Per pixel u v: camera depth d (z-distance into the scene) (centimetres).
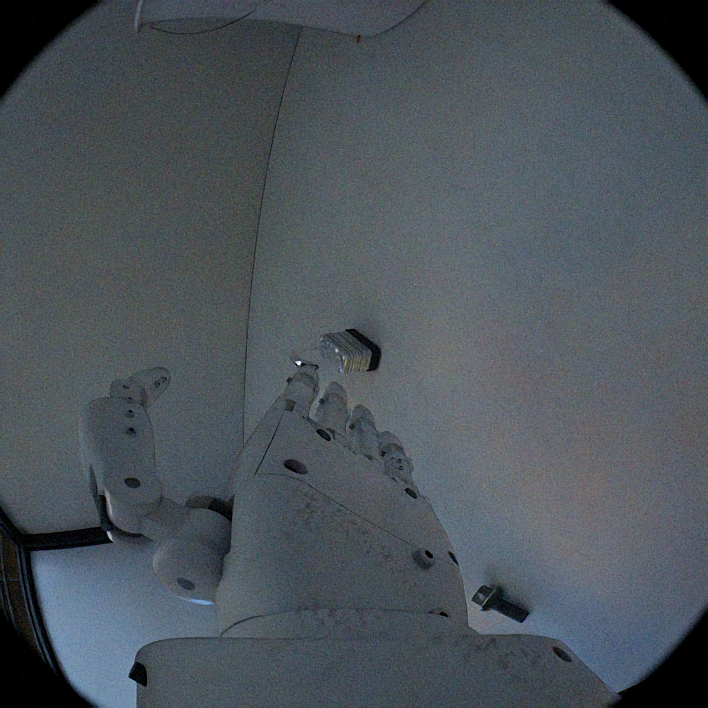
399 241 31.1
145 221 46.6
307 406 15.0
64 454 56.3
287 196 48.1
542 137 17.6
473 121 21.7
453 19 19.0
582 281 18.1
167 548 5.4
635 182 13.3
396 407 34.8
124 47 25.9
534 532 22.5
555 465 21.0
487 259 23.8
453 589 7.3
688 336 12.4
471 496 27.8
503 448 24.8
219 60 36.8
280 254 52.2
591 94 13.3
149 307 54.9
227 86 40.6
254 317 65.1
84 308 47.0
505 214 21.8
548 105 16.3
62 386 50.3
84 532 67.5
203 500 7.5
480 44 18.3
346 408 18.3
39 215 33.7
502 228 22.2
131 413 8.6
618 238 15.4
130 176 40.9
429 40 22.0
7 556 85.0
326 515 7.1
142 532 6.2
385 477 12.3
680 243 11.8
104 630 48.0
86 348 50.6
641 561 14.2
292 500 7.0
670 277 12.9
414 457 33.5
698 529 10.6
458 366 27.7
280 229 51.2
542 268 20.3
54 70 19.9
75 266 42.5
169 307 57.3
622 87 11.1
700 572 9.2
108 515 6.1
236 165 50.1
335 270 40.3
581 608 17.8
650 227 13.3
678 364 13.1
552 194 18.4
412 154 27.6
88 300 46.9
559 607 19.6
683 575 10.6
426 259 28.8
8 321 37.3
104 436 7.3
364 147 32.6
